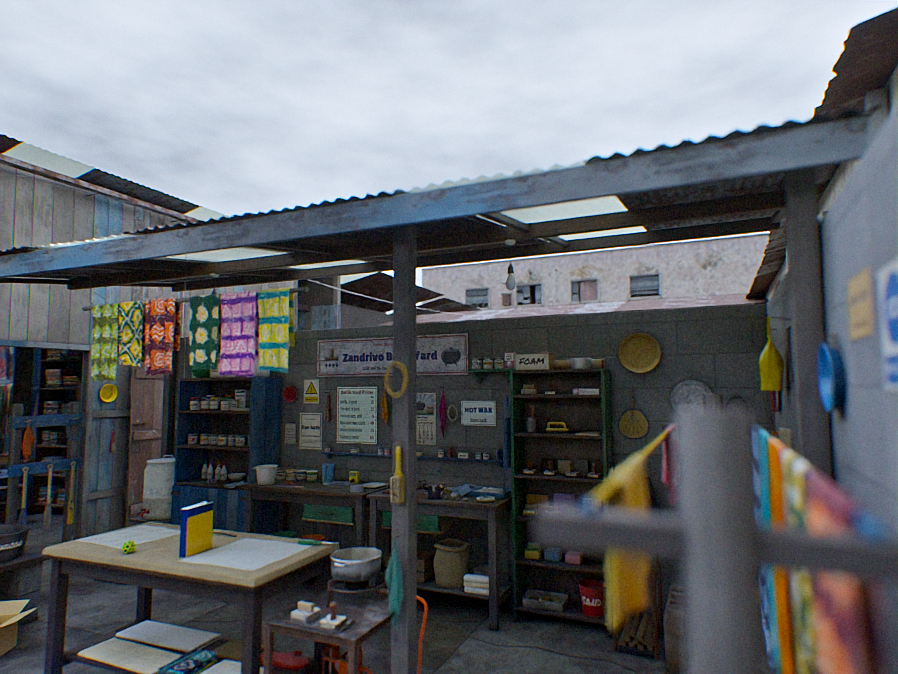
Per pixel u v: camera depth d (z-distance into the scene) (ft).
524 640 12.614
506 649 12.181
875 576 1.876
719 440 2.031
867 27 8.290
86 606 14.942
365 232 11.412
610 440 13.617
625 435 13.697
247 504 16.217
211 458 18.914
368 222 8.089
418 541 15.760
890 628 4.493
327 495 15.202
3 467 36.162
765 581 6.497
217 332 10.089
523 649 12.181
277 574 9.073
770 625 5.906
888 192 4.040
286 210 8.837
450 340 15.733
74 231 21.275
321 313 36.329
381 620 8.701
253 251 13.306
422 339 16.087
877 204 4.300
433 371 15.880
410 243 8.506
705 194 9.828
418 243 12.459
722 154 6.282
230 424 18.688
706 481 2.043
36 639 13.059
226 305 10.022
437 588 13.923
